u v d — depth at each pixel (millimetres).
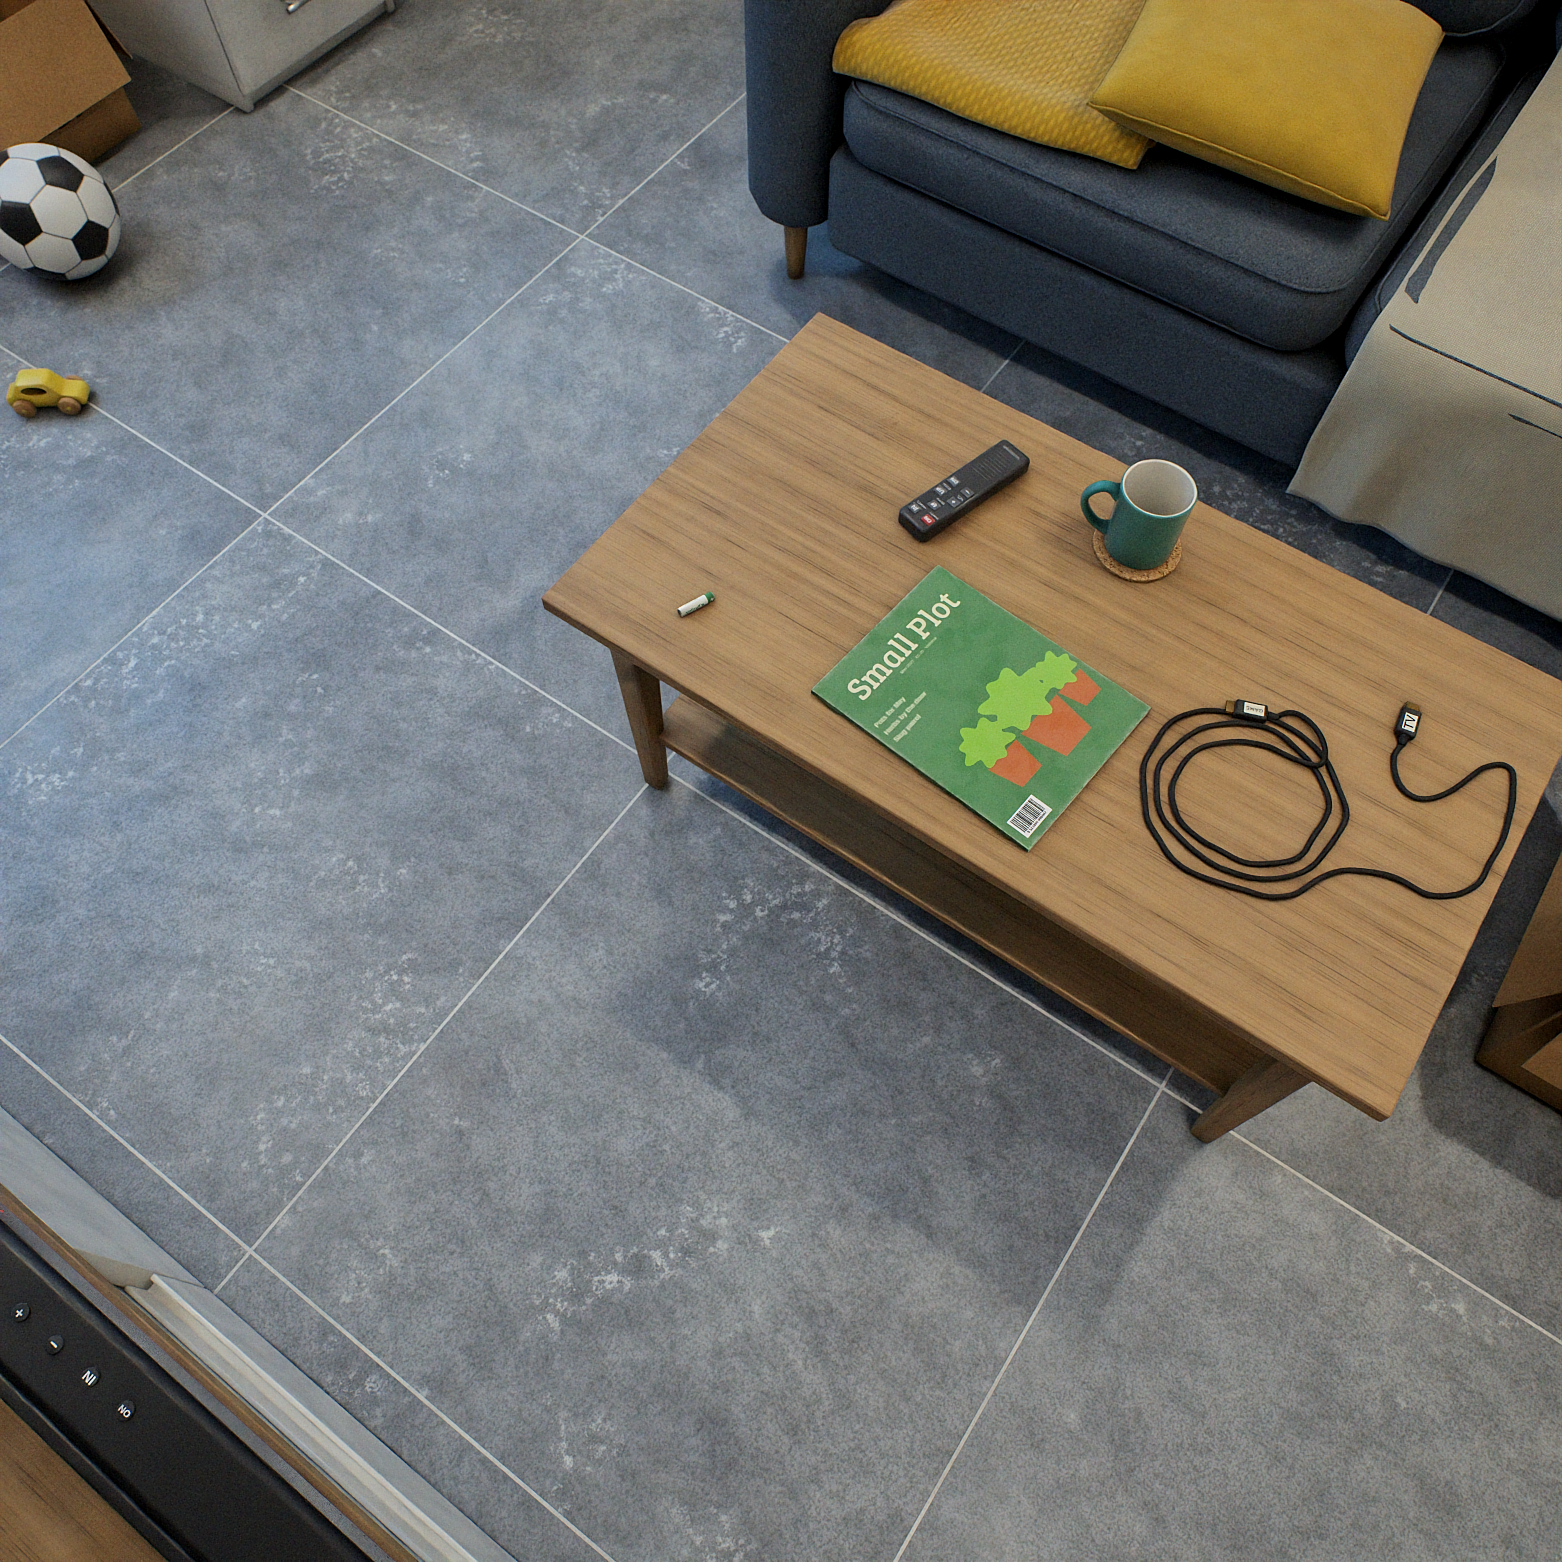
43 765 1823
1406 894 1253
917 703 1345
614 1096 1605
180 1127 1584
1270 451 1912
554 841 1771
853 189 2012
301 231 2352
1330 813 1291
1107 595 1421
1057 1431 1431
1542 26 1934
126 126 2461
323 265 2310
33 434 2117
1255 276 1717
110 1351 983
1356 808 1297
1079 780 1303
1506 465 1688
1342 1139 1585
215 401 2153
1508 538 1773
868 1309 1490
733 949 1698
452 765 1827
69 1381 973
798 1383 1453
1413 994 1205
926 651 1376
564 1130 1585
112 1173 1558
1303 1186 1558
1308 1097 1609
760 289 2287
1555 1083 1481
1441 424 1691
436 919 1716
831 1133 1585
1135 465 1378
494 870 1750
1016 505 1481
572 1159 1569
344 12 2553
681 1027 1648
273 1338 1472
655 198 2400
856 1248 1521
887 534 1460
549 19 2661
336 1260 1512
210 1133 1581
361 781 1814
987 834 1281
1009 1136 1584
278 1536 926
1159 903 1247
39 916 1715
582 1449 1420
